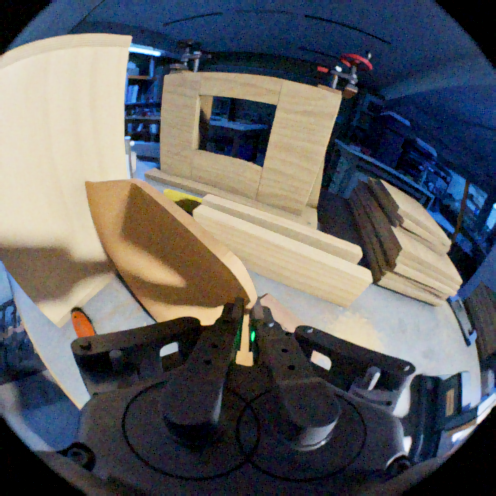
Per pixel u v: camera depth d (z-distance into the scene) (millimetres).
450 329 221
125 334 55
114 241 138
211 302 149
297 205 432
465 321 232
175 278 138
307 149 352
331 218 516
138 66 2833
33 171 82
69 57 52
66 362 116
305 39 1812
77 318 149
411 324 244
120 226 123
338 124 3473
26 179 77
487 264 394
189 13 1260
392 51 1006
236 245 286
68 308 158
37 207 98
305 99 293
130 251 133
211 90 341
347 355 53
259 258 282
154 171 523
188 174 496
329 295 269
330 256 252
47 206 109
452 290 229
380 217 376
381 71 1784
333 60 2315
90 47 63
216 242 58
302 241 296
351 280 238
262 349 60
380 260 309
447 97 755
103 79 102
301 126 329
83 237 166
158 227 108
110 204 115
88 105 105
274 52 2832
